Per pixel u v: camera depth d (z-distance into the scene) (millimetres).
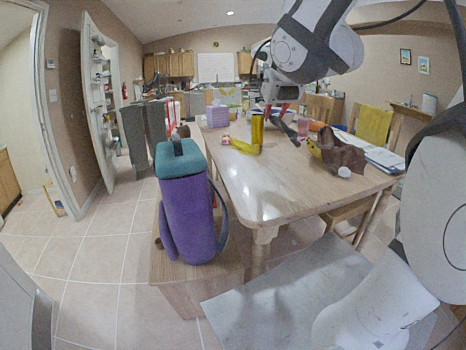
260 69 3586
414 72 1153
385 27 1257
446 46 532
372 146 780
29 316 251
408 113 1420
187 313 664
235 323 251
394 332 81
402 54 1212
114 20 1971
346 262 345
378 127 812
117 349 460
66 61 1045
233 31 4877
